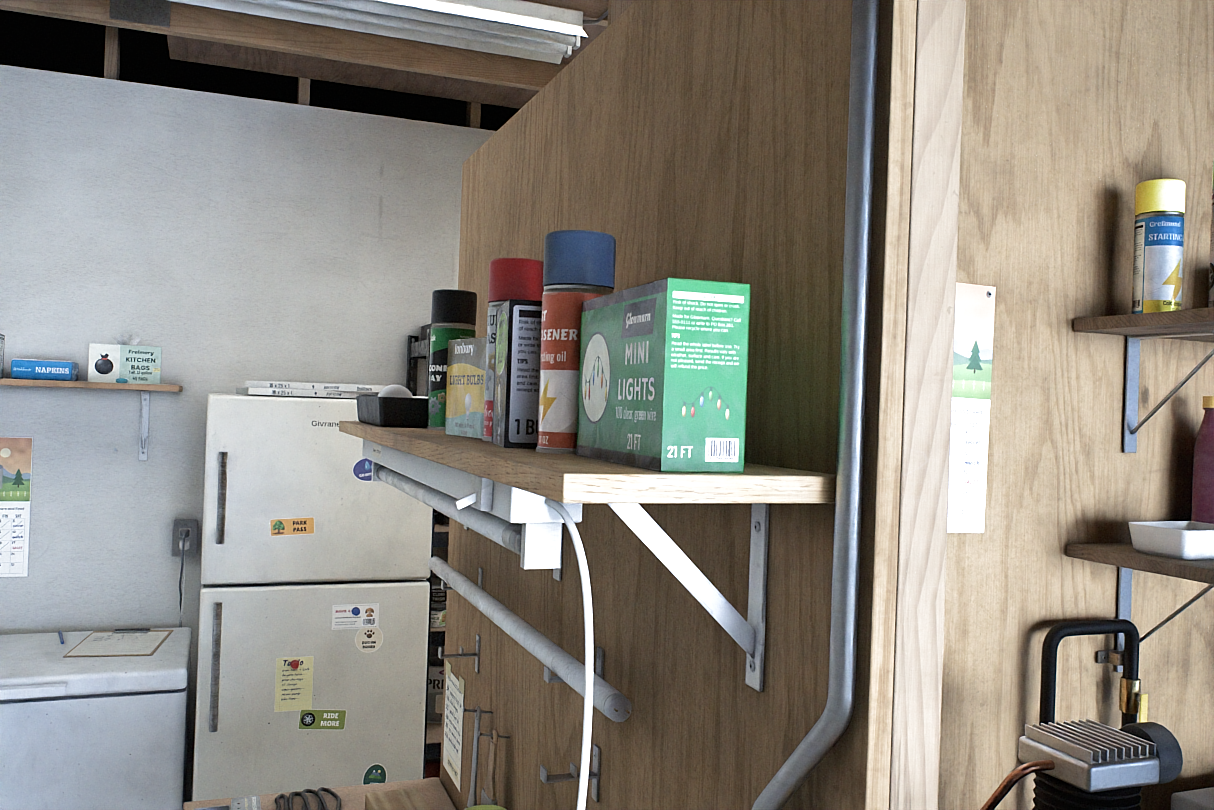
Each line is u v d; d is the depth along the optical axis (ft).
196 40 10.339
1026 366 4.959
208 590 8.966
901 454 2.257
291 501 9.204
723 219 2.961
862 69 2.237
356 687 9.426
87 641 9.837
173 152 10.995
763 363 2.714
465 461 2.892
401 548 9.562
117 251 10.808
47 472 10.592
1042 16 4.974
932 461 2.281
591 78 4.087
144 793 8.947
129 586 10.880
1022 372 4.951
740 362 2.284
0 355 10.045
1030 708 4.988
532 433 3.146
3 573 10.450
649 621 3.359
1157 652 5.286
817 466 2.453
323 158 11.555
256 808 5.415
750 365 2.780
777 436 2.633
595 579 3.845
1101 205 5.121
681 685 3.115
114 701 8.855
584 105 4.156
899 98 2.240
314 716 9.291
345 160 11.642
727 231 2.935
